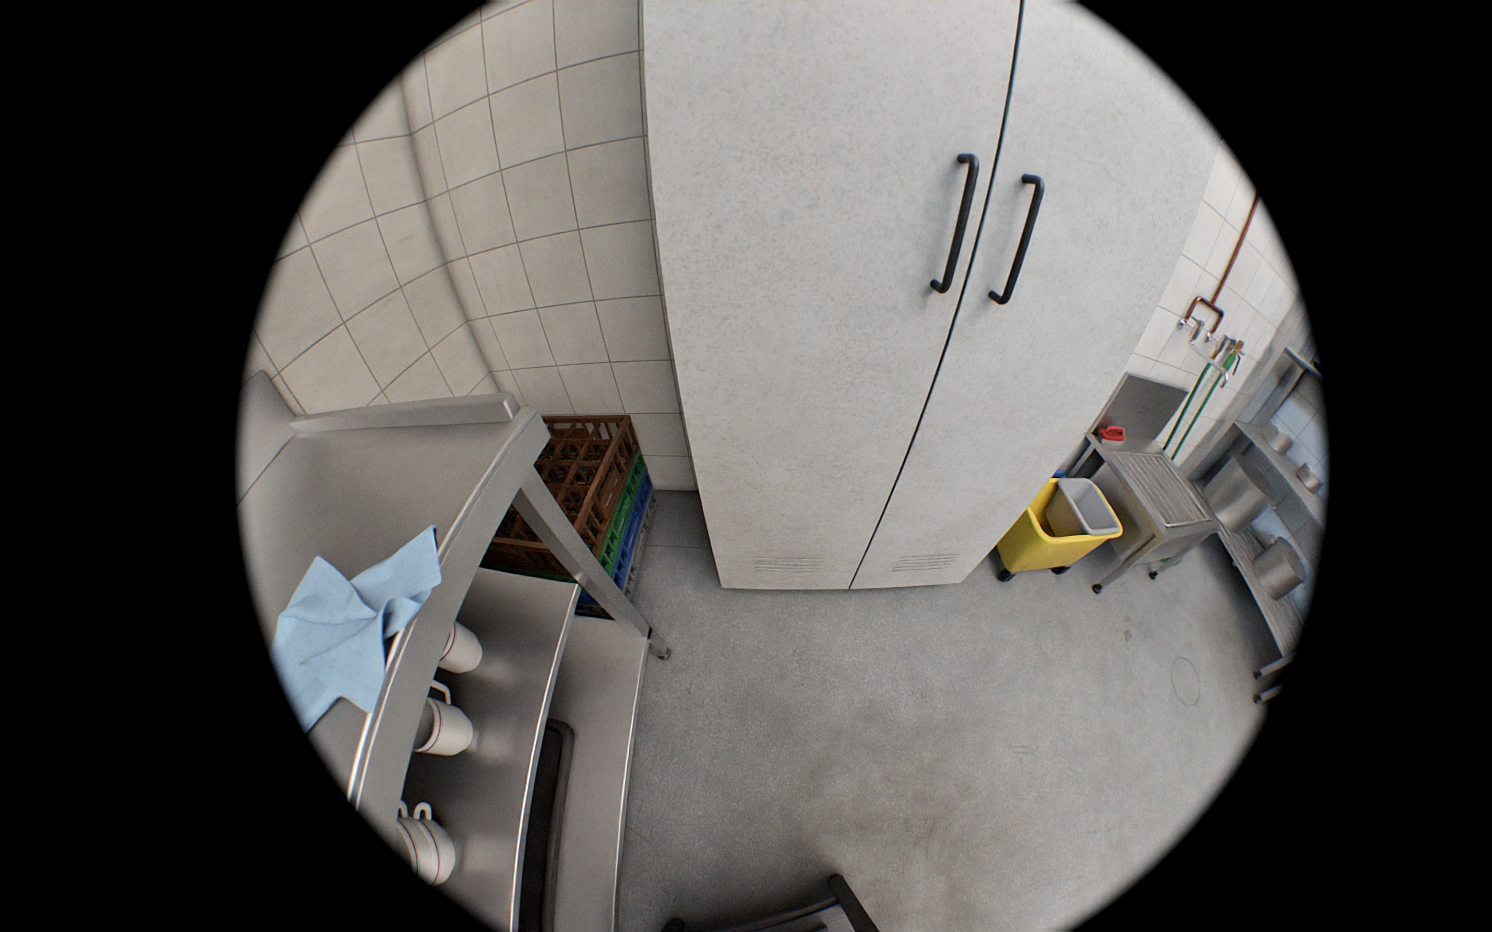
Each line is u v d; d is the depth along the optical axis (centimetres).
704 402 53.1
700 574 113.9
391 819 8.0
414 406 29.9
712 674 90.7
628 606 66.2
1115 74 15.1
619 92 45.9
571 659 69.1
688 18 17.5
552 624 47.3
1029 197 29.4
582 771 51.6
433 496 24.4
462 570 22.1
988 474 65.4
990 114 23.3
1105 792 54.8
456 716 30.4
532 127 47.4
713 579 112.9
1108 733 68.1
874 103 24.4
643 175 60.5
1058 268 35.2
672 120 25.6
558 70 39.1
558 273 75.2
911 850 55.3
